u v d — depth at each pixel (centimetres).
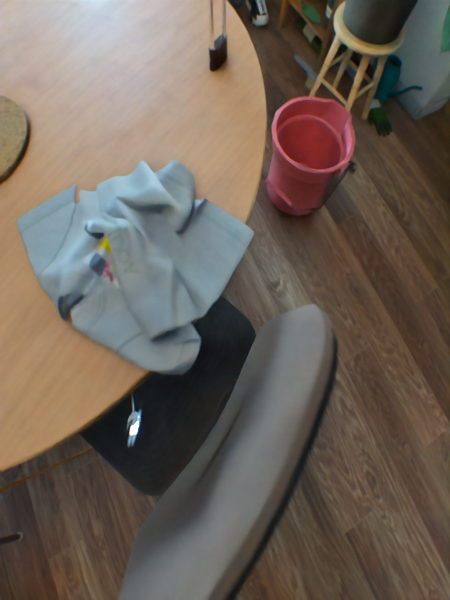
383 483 97.2
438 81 120.7
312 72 136.5
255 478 24.6
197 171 41.1
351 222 122.9
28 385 33.1
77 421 32.2
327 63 114.6
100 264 35.7
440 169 131.9
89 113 43.6
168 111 43.9
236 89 45.4
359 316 112.3
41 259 36.9
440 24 109.7
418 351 109.3
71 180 40.4
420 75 127.0
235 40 48.5
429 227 123.5
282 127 106.8
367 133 135.9
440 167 132.2
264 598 87.8
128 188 38.7
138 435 57.6
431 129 138.1
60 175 40.6
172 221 37.1
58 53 47.1
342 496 96.0
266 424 27.6
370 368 107.3
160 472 56.6
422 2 112.1
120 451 57.0
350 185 127.8
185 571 23.7
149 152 41.8
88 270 34.6
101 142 42.2
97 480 95.4
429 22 113.2
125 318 34.9
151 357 33.8
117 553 90.0
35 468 95.7
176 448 57.7
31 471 95.4
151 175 37.2
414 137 136.3
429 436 101.4
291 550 91.5
